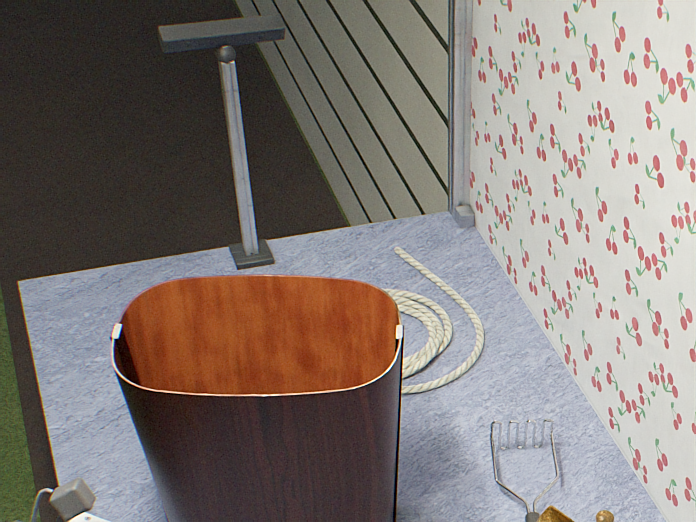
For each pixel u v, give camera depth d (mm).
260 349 1491
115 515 1565
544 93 1711
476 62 1936
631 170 1513
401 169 2686
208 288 1427
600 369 1757
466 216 2111
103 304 1868
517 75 1789
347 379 1527
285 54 3603
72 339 1801
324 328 1483
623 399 1705
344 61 2946
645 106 1439
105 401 1714
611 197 1586
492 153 1966
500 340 1911
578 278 1754
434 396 1799
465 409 1786
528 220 1886
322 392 1296
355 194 3164
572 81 1614
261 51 3961
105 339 1810
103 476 1611
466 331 1918
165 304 1416
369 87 2782
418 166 2555
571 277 1778
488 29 1854
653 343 1572
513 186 1912
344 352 1503
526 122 1799
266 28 1745
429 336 1889
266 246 2003
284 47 3593
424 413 1770
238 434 1322
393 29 2495
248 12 4020
